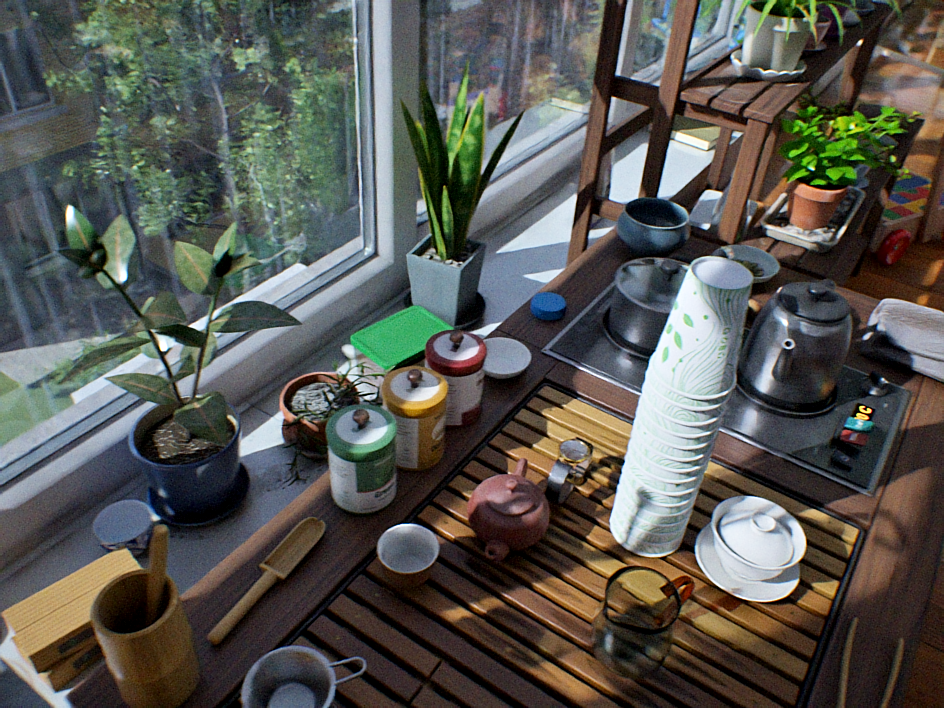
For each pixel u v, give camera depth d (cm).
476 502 83.0
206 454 116.5
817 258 141.3
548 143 215.4
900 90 357.2
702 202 205.3
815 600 81.8
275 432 139.1
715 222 185.0
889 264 231.5
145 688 65.8
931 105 343.8
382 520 86.8
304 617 77.1
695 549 86.4
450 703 71.1
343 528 85.7
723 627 78.7
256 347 142.4
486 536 81.7
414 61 147.5
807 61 152.4
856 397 107.0
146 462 112.6
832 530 89.4
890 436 101.7
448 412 97.2
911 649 77.8
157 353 105.8
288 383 149.6
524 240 196.7
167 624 63.2
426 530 80.6
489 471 93.6
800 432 100.9
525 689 72.5
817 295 97.5
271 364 147.0
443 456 95.0
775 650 77.0
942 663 130.8
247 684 66.6
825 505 92.3
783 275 132.1
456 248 158.9
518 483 82.2
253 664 72.8
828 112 207.0
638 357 110.6
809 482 94.9
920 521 91.0
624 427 100.9
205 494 118.2
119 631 67.8
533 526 81.5
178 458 115.9
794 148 135.5
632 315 109.1
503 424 100.5
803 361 99.0
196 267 108.9
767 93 136.9
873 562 86.0
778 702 73.7
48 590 102.7
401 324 149.6
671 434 74.2
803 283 102.6
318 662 68.7
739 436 100.1
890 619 80.4
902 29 438.4
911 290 222.6
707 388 70.6
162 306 95.4
